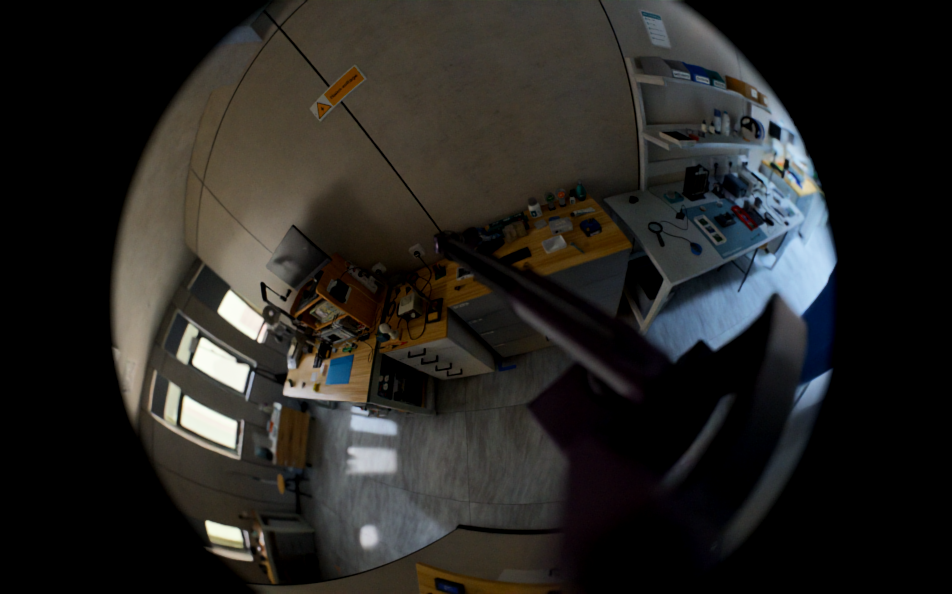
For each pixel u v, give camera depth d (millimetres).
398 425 1663
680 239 658
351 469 1549
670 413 272
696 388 259
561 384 446
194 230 637
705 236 577
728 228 495
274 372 2204
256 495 863
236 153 457
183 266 766
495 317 1082
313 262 1087
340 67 377
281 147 593
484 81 556
